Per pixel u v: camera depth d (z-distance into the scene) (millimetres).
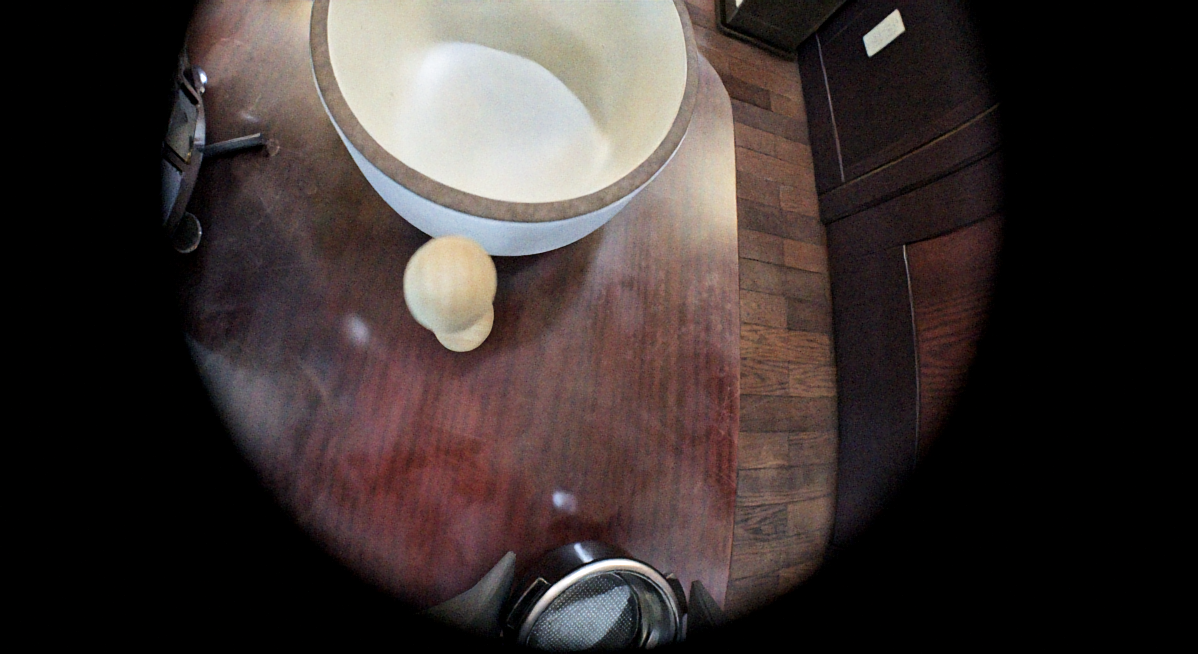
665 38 138
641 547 134
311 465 114
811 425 849
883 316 814
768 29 1182
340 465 117
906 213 808
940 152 736
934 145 753
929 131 772
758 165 1062
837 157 1036
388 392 129
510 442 135
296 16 165
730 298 180
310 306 131
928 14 799
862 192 934
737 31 1224
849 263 943
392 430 126
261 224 134
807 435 837
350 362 129
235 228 130
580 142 169
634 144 153
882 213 873
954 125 710
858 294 896
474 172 151
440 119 155
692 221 188
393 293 141
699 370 164
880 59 940
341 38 105
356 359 130
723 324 175
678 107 116
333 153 151
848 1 1080
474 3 167
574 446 141
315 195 144
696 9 1207
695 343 168
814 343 925
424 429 129
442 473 126
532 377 145
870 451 750
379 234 146
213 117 140
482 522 124
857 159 973
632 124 161
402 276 144
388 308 139
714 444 155
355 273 139
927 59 797
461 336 120
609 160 163
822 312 963
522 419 139
